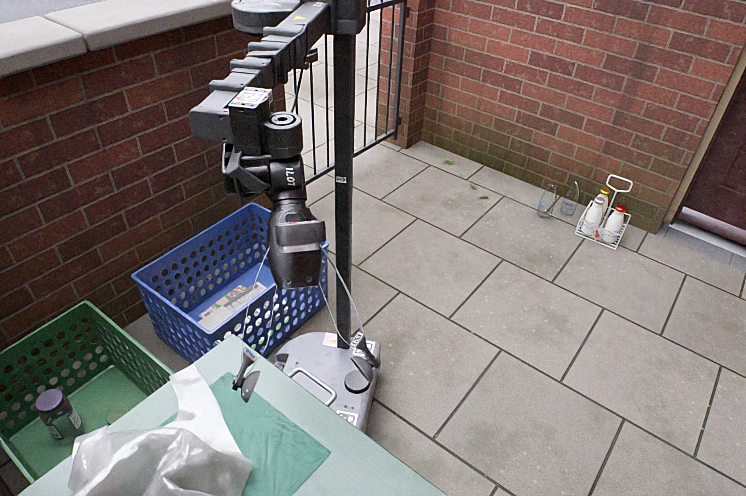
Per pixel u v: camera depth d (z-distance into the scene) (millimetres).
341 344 1559
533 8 2207
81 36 1246
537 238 2303
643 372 1738
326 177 2622
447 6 2458
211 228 1781
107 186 1510
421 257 2165
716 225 2341
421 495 813
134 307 1792
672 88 2014
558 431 1551
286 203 610
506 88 2480
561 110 2359
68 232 1469
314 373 1492
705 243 2331
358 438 887
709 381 1715
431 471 1438
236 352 1020
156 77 1487
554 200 2552
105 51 1333
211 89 603
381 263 2124
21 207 1327
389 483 826
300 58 769
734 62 1833
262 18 860
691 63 1927
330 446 873
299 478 825
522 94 2443
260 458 849
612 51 2090
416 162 2780
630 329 1893
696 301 2024
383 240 2243
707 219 2361
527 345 1814
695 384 1704
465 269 2118
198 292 1855
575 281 2089
